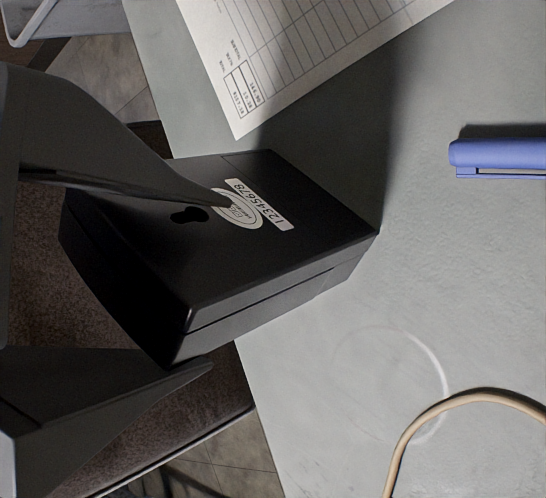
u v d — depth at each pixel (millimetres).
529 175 149
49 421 112
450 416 200
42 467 111
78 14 1155
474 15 153
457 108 168
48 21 1129
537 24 138
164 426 583
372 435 233
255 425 1426
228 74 242
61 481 117
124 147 116
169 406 591
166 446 585
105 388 134
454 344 192
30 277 512
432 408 202
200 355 158
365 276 216
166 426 585
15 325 494
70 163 104
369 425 233
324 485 265
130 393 134
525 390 173
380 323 216
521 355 171
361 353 227
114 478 541
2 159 91
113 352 163
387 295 210
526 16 140
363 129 199
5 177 92
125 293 150
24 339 496
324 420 254
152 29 273
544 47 139
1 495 109
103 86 1552
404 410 217
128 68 1440
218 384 642
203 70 254
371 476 239
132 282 147
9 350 154
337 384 242
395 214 199
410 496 224
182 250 150
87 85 1617
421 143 182
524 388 173
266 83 227
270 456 1412
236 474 1554
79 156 106
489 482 191
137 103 1450
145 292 144
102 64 1529
